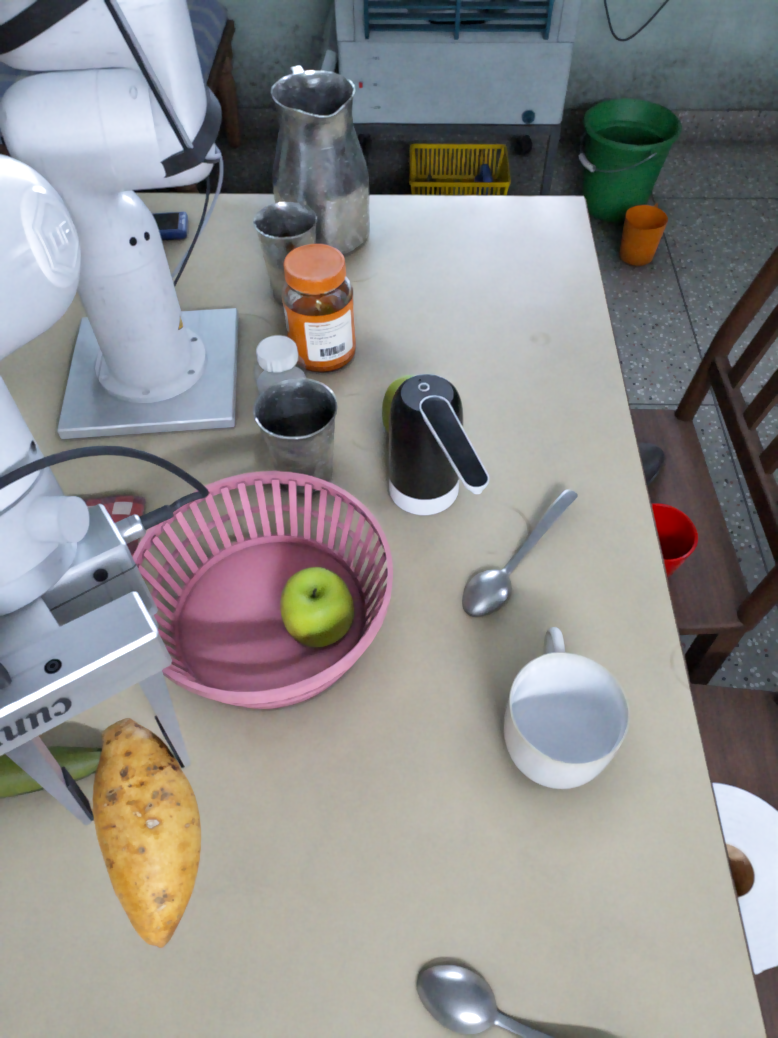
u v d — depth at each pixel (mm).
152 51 601
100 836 410
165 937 404
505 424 872
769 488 1034
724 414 1153
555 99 2027
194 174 698
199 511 724
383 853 606
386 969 560
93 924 578
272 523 793
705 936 572
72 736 663
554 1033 538
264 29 2420
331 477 828
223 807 627
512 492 815
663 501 1199
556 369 924
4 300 302
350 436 863
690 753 652
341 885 593
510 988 553
